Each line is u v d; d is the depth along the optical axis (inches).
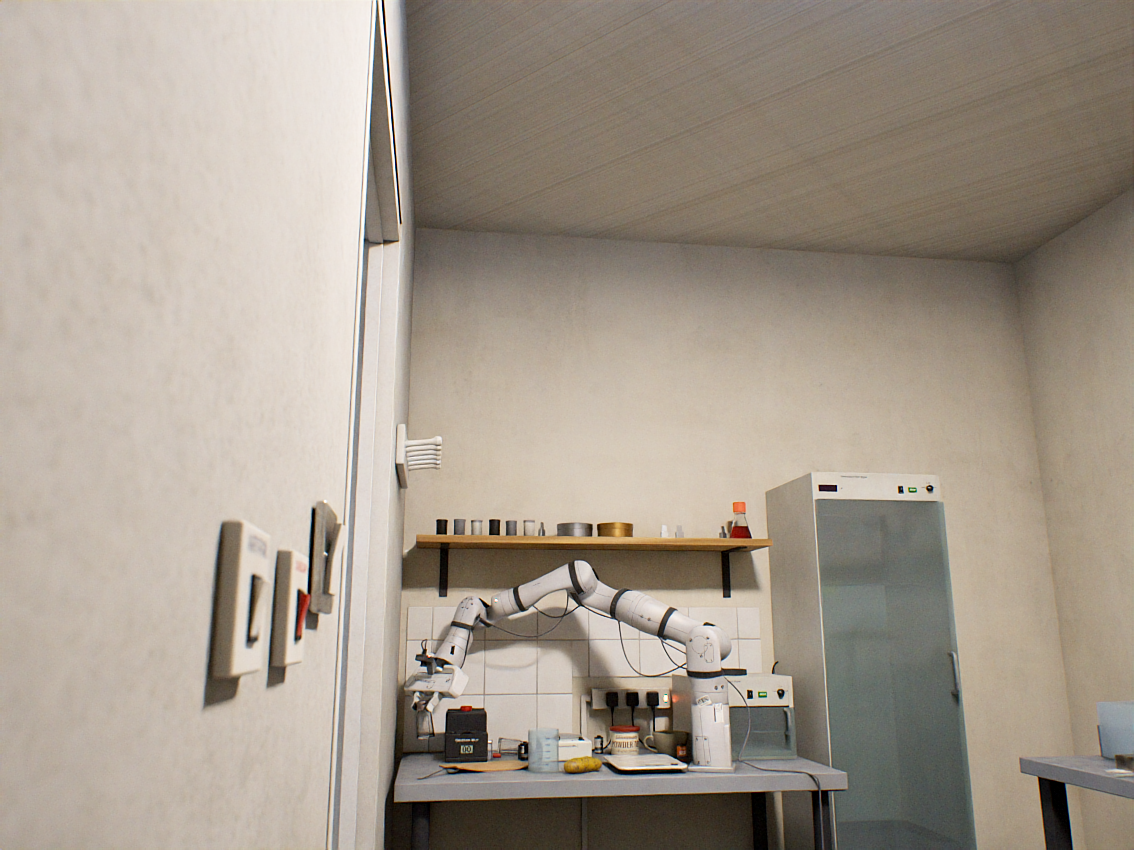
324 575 27.71
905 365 119.21
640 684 104.96
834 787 84.12
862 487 99.09
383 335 73.15
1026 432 119.56
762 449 113.67
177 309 13.06
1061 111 88.67
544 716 102.41
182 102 13.00
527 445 109.42
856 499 98.74
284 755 23.86
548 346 112.64
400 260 77.43
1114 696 104.35
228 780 17.31
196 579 14.55
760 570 110.10
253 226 18.03
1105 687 105.79
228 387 16.33
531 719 102.14
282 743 23.48
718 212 109.77
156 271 12.06
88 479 9.93
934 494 100.14
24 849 8.64
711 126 91.14
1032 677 112.04
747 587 109.39
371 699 66.80
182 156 13.08
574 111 88.46
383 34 50.55
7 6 7.81
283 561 21.76
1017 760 109.40
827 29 76.53
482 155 96.55
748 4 73.47
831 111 88.57
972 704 110.16
